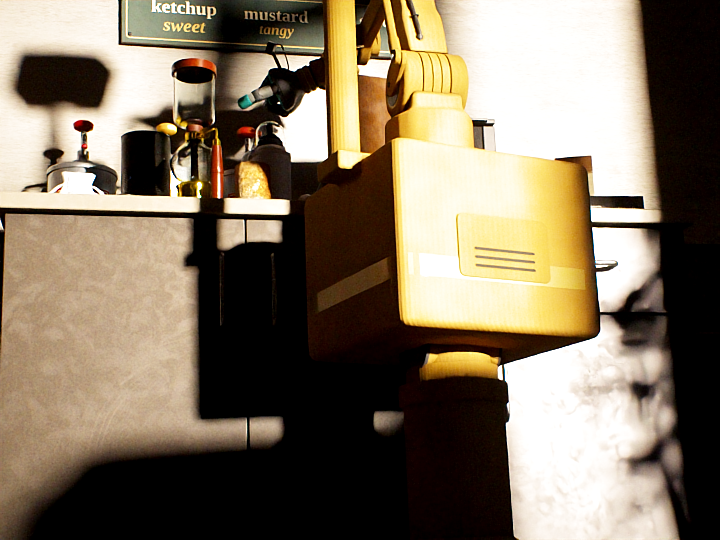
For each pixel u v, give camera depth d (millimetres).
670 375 2241
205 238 2120
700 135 3022
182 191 2257
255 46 2815
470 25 2965
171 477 2005
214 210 2114
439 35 2017
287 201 2147
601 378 2211
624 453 2183
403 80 1936
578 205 1838
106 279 2065
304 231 2161
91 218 2086
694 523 2178
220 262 2076
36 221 2065
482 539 1713
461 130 1923
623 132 2979
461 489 1734
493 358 1850
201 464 2021
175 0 2801
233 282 2110
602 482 2161
